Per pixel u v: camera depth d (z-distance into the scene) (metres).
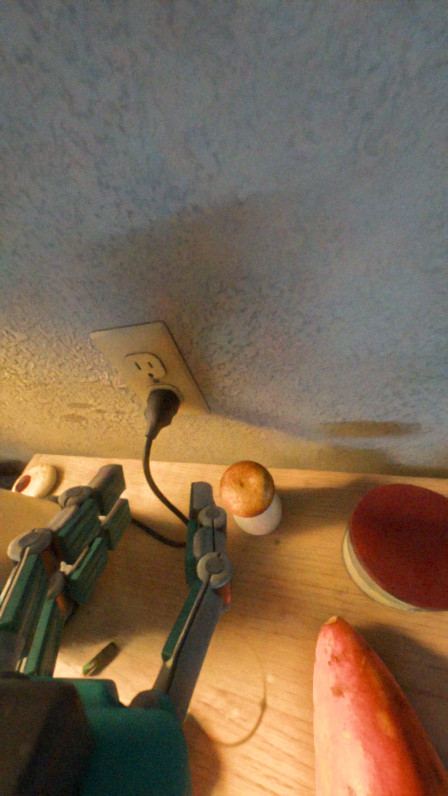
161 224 0.136
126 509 0.165
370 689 0.159
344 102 0.092
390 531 0.172
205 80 0.094
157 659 0.242
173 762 0.052
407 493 0.183
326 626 0.198
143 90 0.099
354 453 0.284
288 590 0.245
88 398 0.299
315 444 0.285
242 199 0.121
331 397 0.218
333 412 0.234
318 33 0.082
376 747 0.140
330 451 0.291
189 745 0.204
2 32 0.094
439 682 0.188
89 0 0.086
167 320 0.186
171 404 0.237
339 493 0.283
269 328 0.175
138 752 0.051
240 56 0.089
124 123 0.108
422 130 0.094
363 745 0.142
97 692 0.064
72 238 0.151
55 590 0.112
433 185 0.105
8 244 0.162
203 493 0.151
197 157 0.112
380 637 0.210
